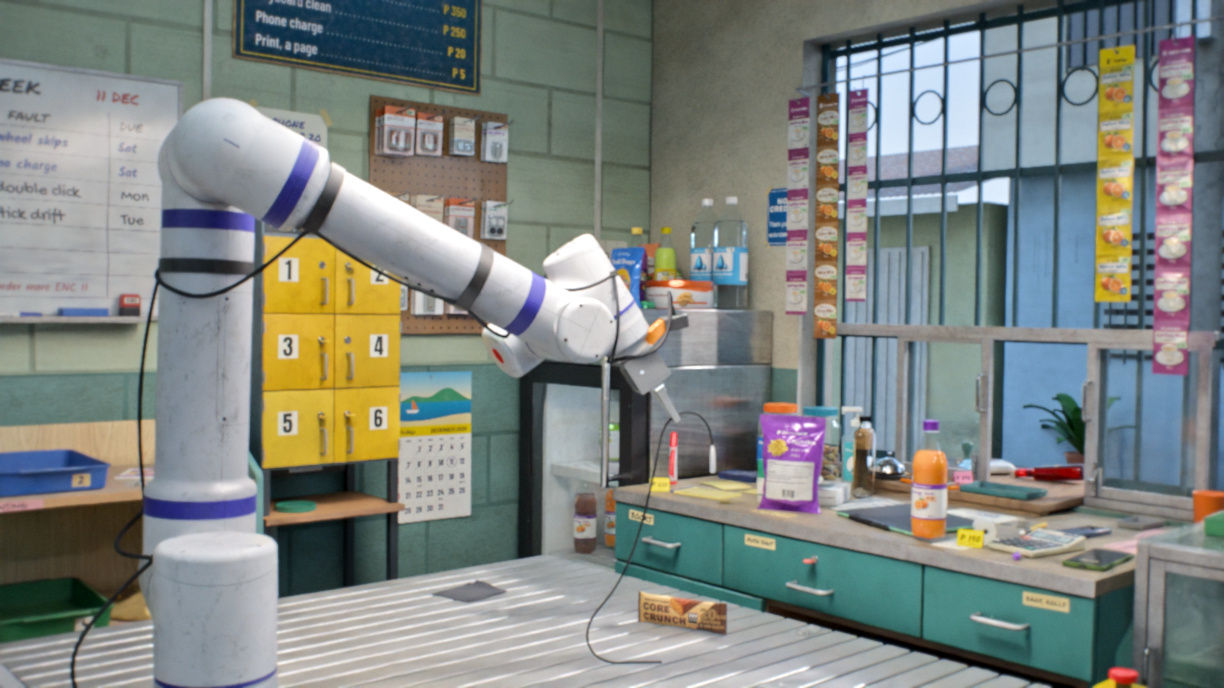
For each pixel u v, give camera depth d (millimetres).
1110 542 2218
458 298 1671
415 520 3106
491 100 3232
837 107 2971
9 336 2446
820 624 2600
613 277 1913
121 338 2598
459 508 3196
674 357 2992
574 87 3422
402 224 1610
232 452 1646
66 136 2498
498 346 1851
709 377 3078
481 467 3247
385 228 1597
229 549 1477
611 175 3525
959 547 2159
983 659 2086
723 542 2565
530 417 3233
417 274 1638
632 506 2788
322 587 2939
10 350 2448
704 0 3443
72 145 2506
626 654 2059
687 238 3506
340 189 1566
